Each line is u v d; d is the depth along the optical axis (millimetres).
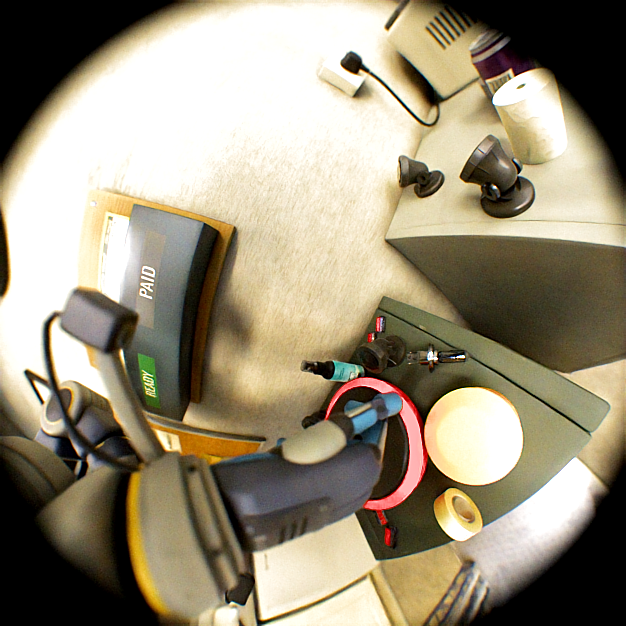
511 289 152
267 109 144
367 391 241
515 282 132
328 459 58
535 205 56
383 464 159
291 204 229
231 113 133
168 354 184
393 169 238
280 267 265
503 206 83
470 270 198
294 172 207
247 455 55
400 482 127
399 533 107
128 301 141
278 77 113
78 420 85
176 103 92
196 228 143
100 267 144
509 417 66
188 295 177
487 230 109
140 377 180
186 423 333
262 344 309
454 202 150
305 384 380
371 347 232
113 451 93
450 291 349
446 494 85
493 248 119
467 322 530
